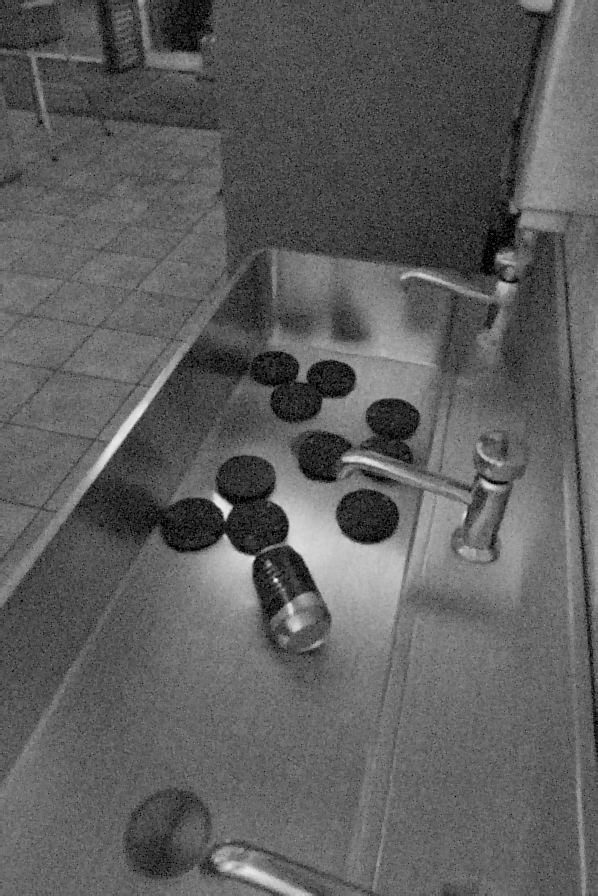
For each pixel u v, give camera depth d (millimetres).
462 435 772
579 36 487
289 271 1150
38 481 1919
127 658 750
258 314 1192
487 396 829
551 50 500
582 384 571
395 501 940
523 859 425
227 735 686
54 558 659
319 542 881
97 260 2970
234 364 1110
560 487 521
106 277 2853
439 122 1561
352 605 808
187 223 3287
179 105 4824
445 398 825
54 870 594
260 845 611
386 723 513
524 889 410
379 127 1601
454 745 501
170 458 909
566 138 530
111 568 791
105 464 727
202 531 875
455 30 1441
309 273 1143
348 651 761
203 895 581
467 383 850
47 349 2431
